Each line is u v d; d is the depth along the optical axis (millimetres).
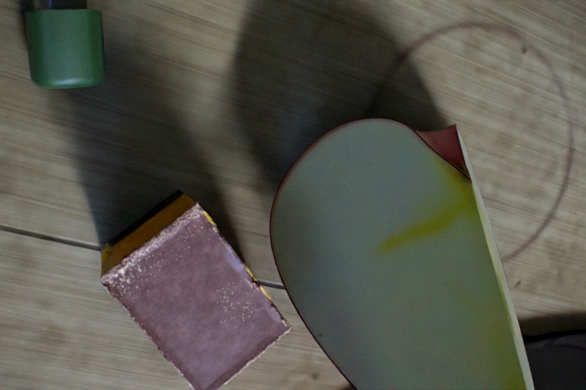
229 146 125
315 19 127
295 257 113
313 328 104
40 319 117
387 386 94
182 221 97
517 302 153
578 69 150
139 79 117
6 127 111
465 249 99
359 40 131
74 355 120
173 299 98
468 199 103
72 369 120
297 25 126
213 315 101
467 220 101
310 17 127
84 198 117
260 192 128
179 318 99
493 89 143
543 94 148
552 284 156
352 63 131
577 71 150
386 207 109
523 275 153
